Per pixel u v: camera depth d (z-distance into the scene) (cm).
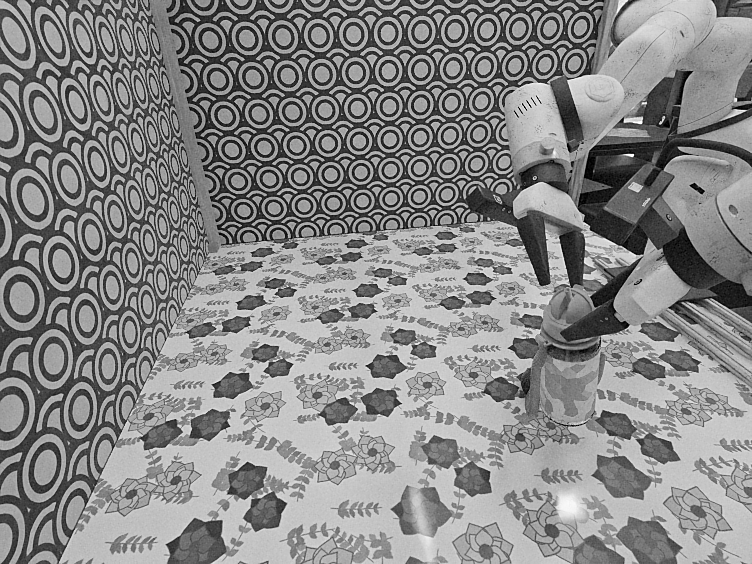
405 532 55.4
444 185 141.9
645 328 92.4
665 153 36.7
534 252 51.0
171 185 107.7
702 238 33.7
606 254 124.7
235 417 74.0
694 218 34.8
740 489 58.7
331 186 136.5
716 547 52.1
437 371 82.7
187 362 87.6
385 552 53.3
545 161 55.0
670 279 36.5
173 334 96.6
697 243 34.0
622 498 58.3
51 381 55.6
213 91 118.3
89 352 64.9
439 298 106.4
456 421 71.5
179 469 65.0
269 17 111.8
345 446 67.8
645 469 62.1
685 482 60.0
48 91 60.9
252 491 61.3
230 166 128.8
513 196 59.7
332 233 144.4
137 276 83.7
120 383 73.1
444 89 127.1
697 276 35.7
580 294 47.3
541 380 54.5
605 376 79.7
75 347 61.5
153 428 72.3
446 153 136.7
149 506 59.7
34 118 57.3
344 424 71.8
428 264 123.0
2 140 51.0
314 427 71.4
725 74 73.4
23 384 50.6
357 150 132.1
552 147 53.1
